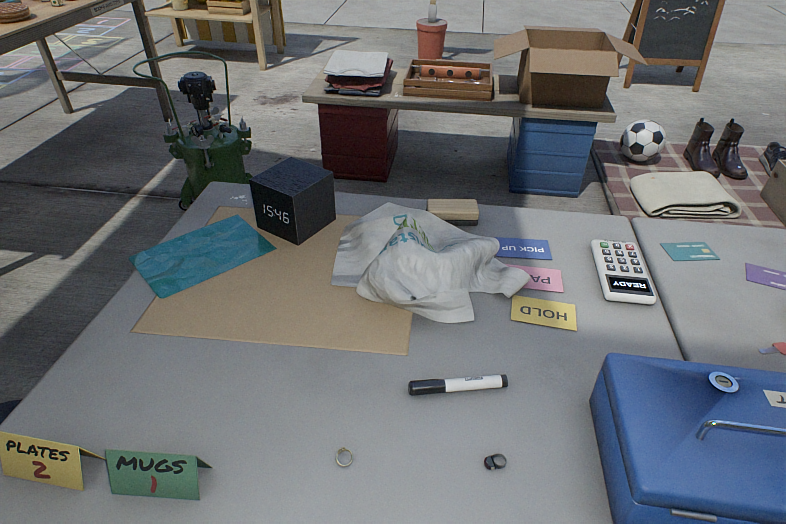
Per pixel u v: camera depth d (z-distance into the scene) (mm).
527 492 606
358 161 2594
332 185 994
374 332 801
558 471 627
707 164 2722
